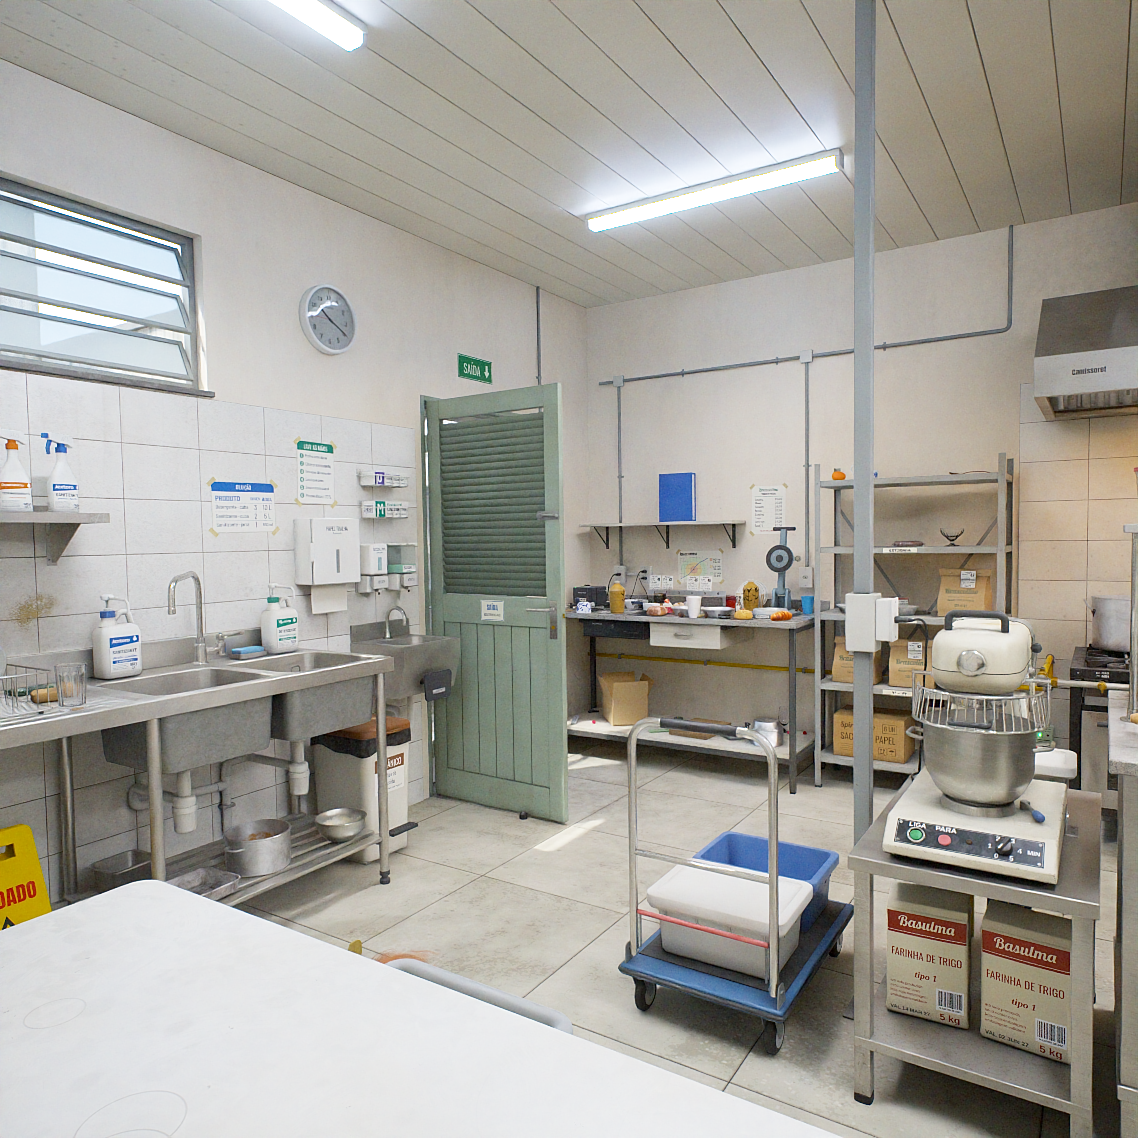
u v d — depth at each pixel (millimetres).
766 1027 2142
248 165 3380
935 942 2005
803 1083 2048
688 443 5226
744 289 4979
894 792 4302
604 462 5566
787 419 4875
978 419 4328
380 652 3748
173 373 3158
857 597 2278
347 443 3826
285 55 2627
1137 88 2912
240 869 2877
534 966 2619
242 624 3372
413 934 2842
